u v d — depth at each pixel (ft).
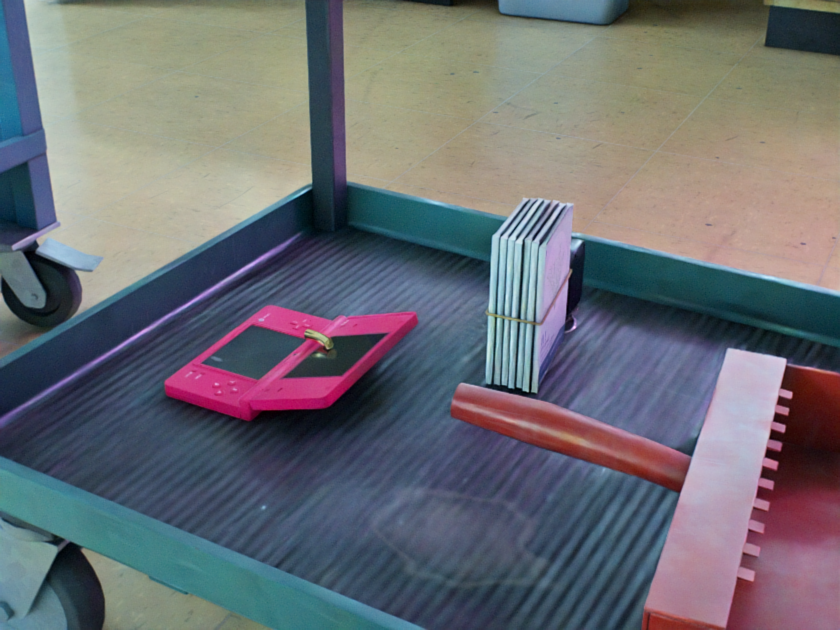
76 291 4.180
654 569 2.211
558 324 2.882
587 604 2.125
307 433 2.604
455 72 7.156
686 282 3.138
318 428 2.622
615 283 3.248
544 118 6.401
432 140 6.074
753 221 5.179
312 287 3.239
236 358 2.826
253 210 5.241
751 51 7.630
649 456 2.178
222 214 5.199
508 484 2.444
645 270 3.185
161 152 5.884
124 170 5.661
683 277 3.136
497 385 2.791
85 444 2.560
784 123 6.360
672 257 3.133
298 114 6.426
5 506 2.347
